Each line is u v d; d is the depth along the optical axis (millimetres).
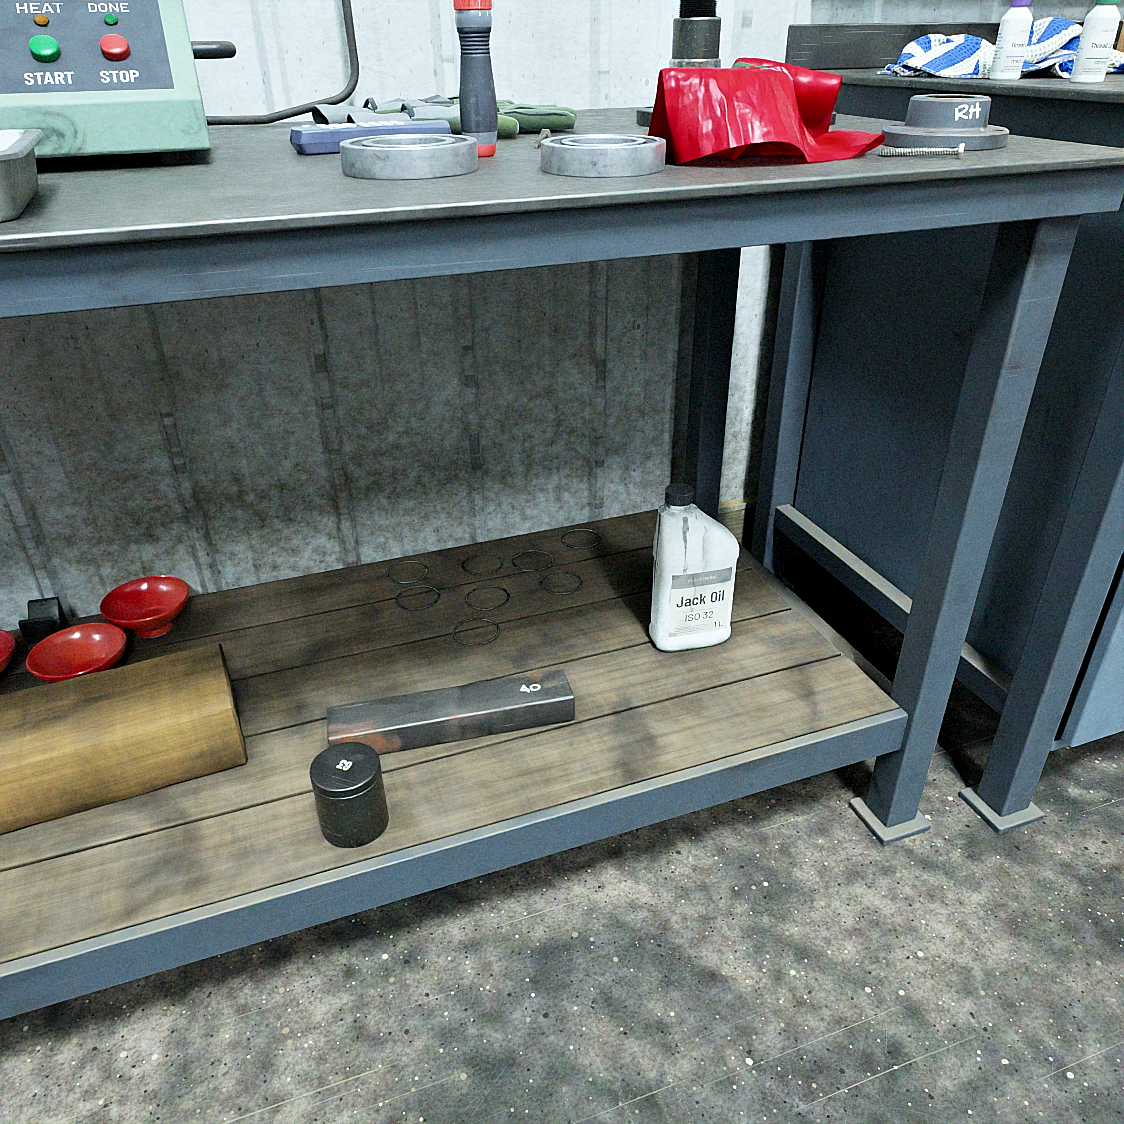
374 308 1335
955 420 947
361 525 1503
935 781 1302
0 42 713
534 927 1098
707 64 990
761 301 1557
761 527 1689
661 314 1507
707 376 1458
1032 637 1110
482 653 1236
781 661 1212
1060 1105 910
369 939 1087
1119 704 1152
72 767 959
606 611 1321
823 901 1126
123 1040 981
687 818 1247
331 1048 971
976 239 1140
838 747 1098
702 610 1201
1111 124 898
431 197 604
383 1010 1008
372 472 1463
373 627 1293
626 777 1028
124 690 1034
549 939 1084
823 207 693
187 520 1380
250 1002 1018
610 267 1434
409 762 1053
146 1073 950
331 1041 977
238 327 1282
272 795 1010
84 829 970
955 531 978
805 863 1177
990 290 870
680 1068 947
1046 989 1020
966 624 1051
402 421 1438
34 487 1291
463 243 611
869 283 1349
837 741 1091
